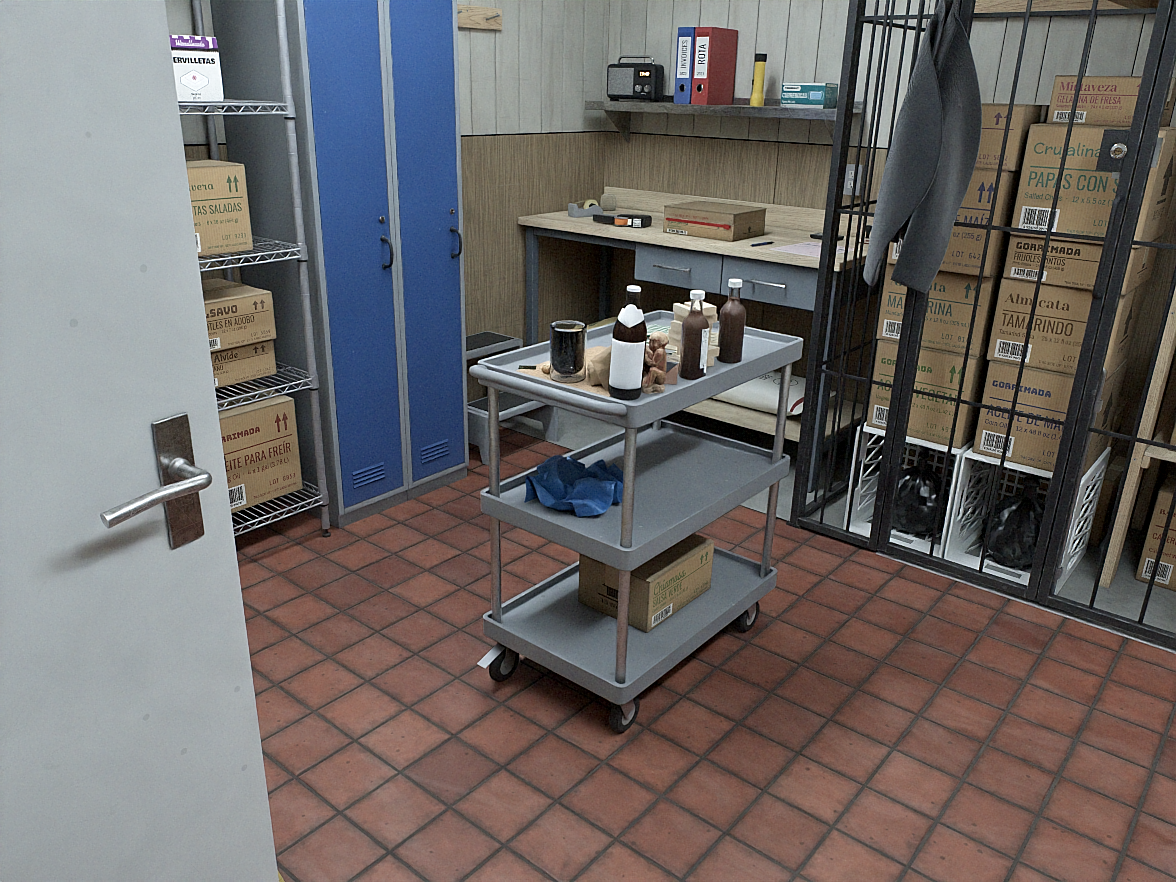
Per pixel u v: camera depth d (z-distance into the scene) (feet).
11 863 3.104
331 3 8.546
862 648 8.263
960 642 8.390
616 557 6.332
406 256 9.968
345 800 6.376
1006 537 9.609
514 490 7.327
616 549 6.312
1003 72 10.556
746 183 12.994
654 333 6.235
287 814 6.242
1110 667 8.087
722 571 8.450
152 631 3.381
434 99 9.737
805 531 10.428
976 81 8.076
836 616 8.757
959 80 7.985
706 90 12.156
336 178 9.051
